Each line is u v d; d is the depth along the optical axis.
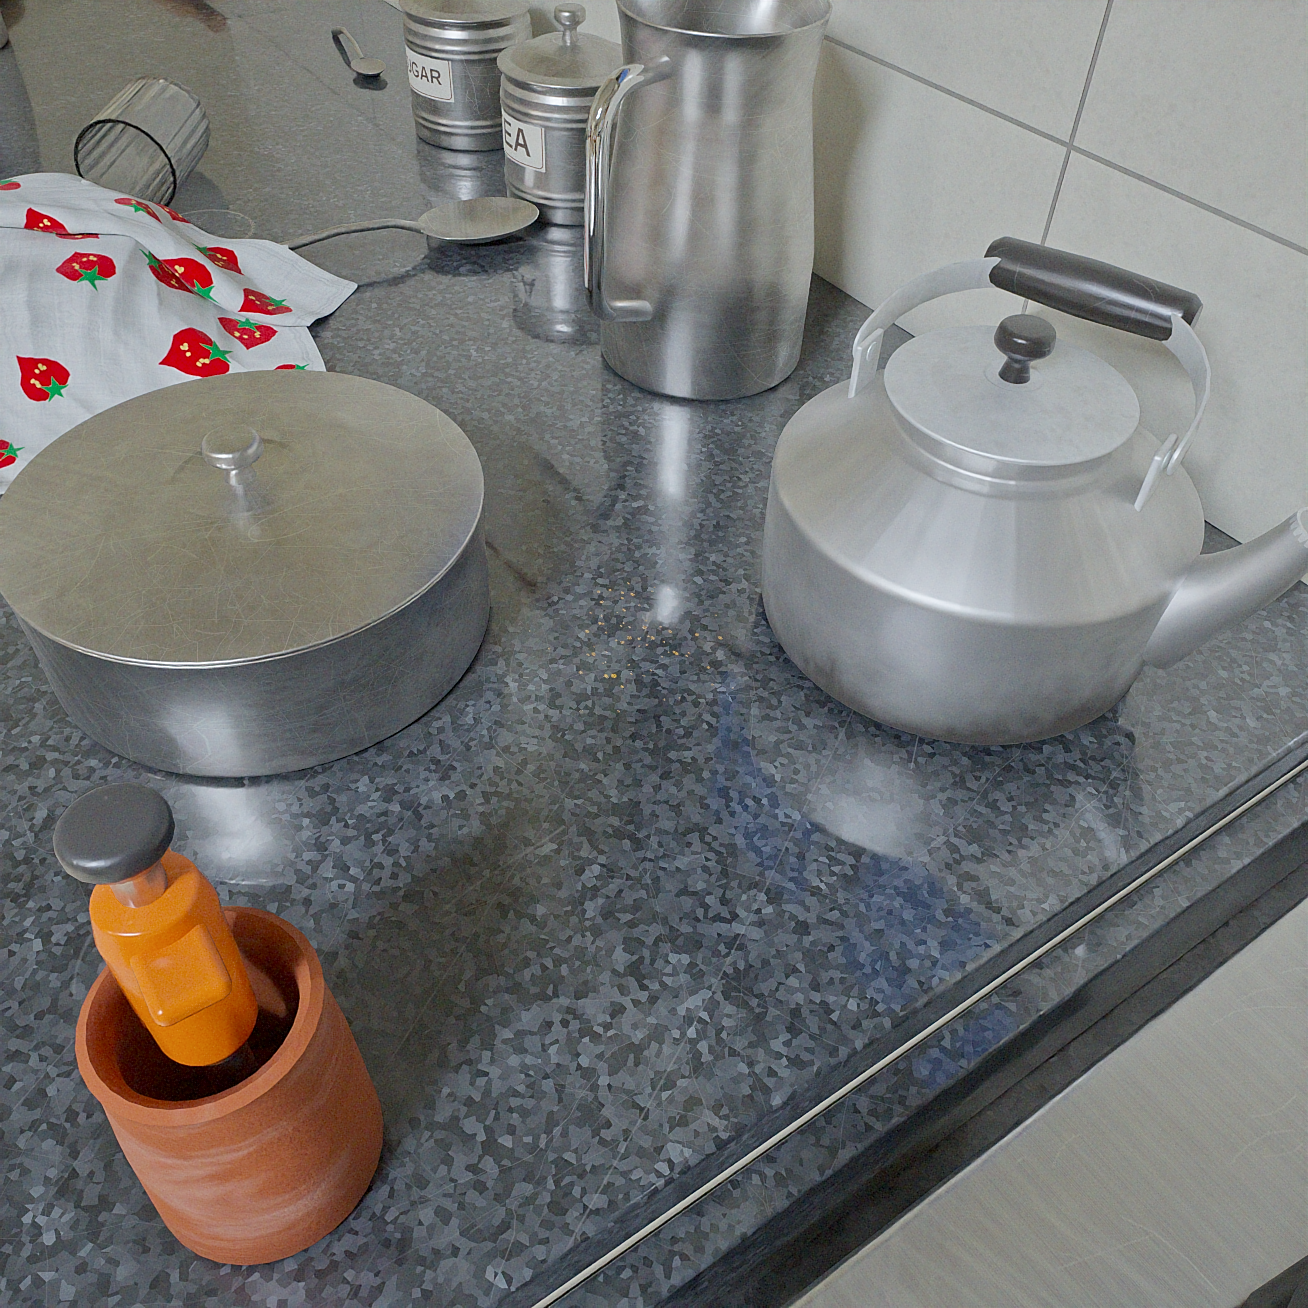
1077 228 0.587
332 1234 0.336
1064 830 0.448
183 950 0.250
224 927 0.267
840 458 0.460
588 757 0.467
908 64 0.637
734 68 0.537
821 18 0.575
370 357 0.677
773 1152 0.387
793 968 0.402
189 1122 0.270
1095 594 0.423
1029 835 0.446
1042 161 0.589
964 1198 0.349
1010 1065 0.447
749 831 0.443
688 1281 0.360
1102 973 0.440
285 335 0.689
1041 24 0.560
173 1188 0.295
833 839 0.442
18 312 0.610
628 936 0.409
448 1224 0.339
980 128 0.613
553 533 0.567
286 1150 0.296
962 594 0.423
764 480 0.603
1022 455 0.418
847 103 0.685
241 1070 0.307
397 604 0.428
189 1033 0.274
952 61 0.612
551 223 0.808
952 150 0.634
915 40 0.626
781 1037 0.384
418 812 0.445
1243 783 0.470
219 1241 0.316
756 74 0.541
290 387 0.522
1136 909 0.459
